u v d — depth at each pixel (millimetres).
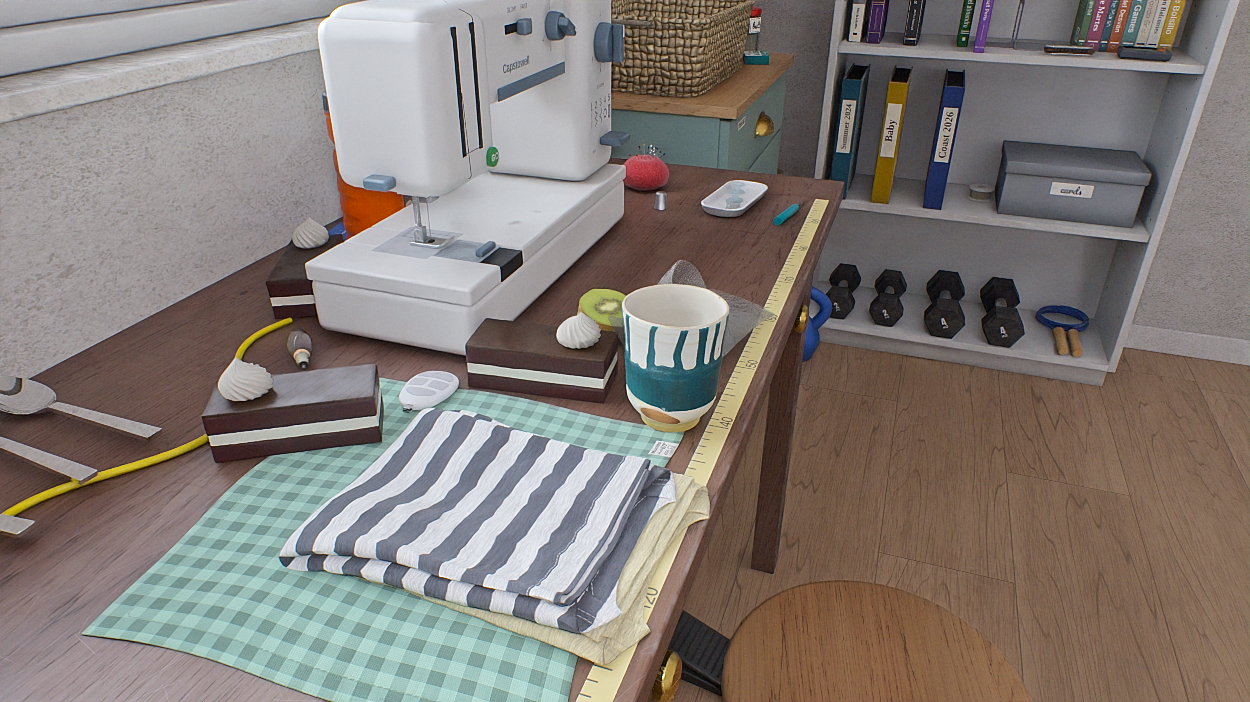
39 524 553
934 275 2407
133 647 463
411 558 481
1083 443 1933
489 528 521
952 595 1509
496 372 696
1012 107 2161
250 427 605
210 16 895
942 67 2174
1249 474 1833
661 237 1024
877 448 1911
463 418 615
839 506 1728
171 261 845
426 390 682
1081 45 1860
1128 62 1805
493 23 737
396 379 721
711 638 1362
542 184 962
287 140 972
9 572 514
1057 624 1451
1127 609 1482
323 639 468
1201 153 2084
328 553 499
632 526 541
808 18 2247
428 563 479
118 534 545
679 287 656
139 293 815
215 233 893
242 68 890
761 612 874
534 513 538
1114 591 1521
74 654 459
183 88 824
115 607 488
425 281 719
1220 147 2065
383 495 553
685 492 571
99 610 487
